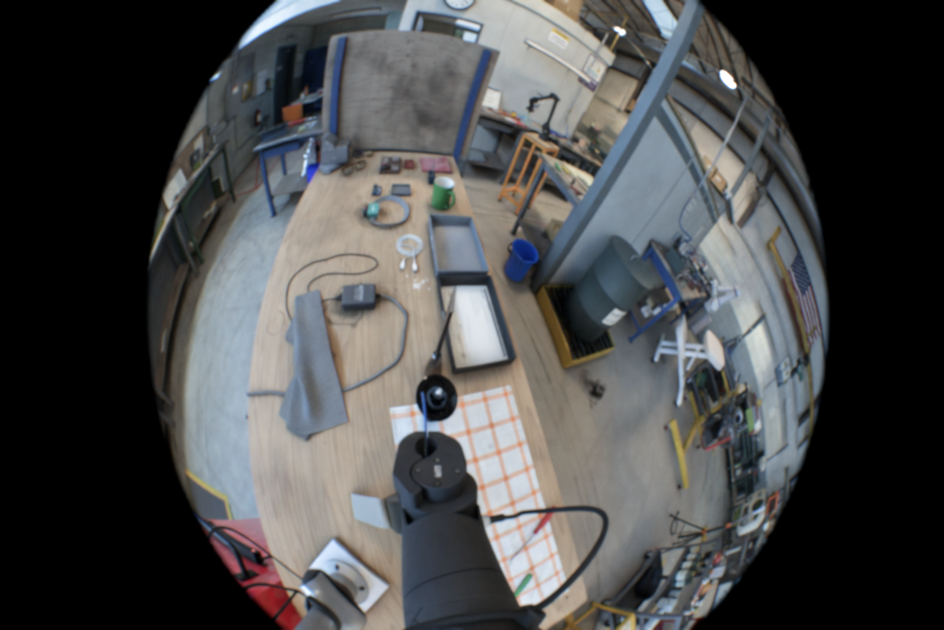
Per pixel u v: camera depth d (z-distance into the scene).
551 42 1.782
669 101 0.651
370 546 0.249
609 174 1.152
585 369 1.843
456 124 0.985
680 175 1.198
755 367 1.877
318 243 0.540
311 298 0.446
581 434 1.504
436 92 0.805
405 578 0.063
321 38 1.667
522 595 0.261
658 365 2.323
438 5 1.119
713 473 1.701
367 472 0.332
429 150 1.063
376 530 0.274
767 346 1.569
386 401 0.421
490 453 0.439
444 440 0.200
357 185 0.731
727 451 2.141
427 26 2.819
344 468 0.316
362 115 0.753
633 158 1.056
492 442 0.454
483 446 0.443
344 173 0.728
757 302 1.893
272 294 0.405
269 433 0.262
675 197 1.425
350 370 0.421
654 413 1.878
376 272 0.569
